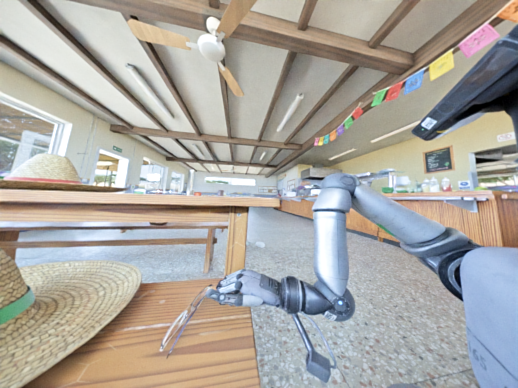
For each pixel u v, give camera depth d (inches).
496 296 6.02
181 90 93.64
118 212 16.86
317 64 72.84
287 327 25.22
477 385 17.92
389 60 62.91
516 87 6.25
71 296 12.06
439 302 32.87
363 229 91.45
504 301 5.73
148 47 63.81
